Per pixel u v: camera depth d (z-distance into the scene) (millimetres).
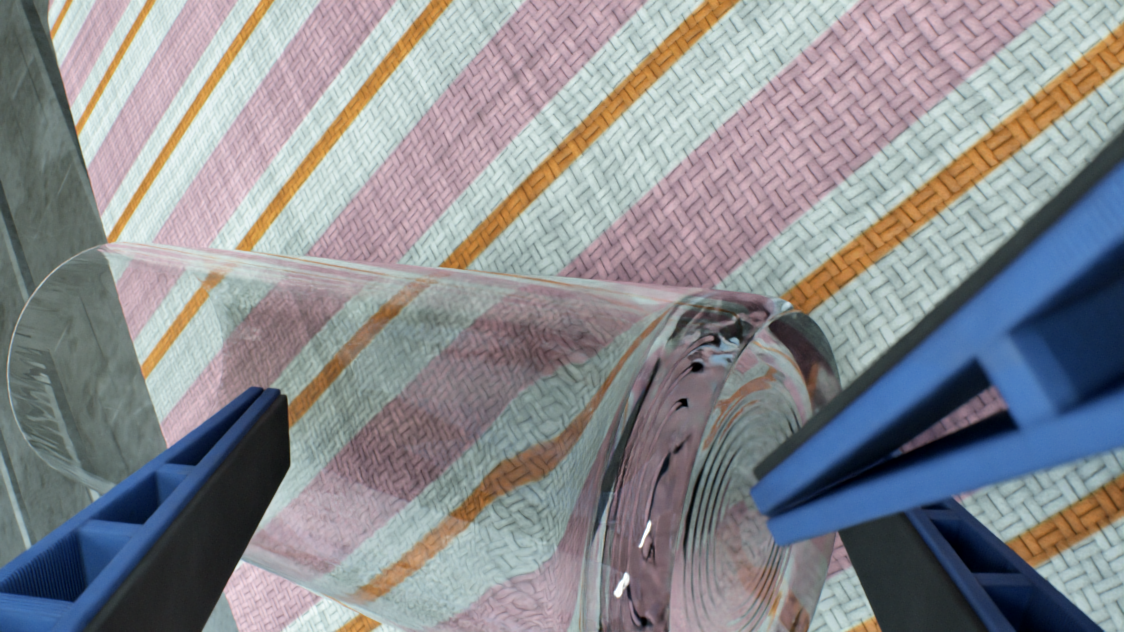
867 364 127
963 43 120
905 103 125
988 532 85
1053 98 112
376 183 190
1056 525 111
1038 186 114
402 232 185
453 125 177
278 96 212
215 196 227
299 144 206
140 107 253
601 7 156
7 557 315
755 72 139
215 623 228
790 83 135
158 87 247
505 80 169
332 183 198
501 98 169
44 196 297
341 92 197
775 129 137
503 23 170
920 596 82
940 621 77
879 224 127
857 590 127
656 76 149
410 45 185
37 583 69
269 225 212
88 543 75
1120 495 106
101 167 267
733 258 140
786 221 135
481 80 173
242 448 95
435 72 180
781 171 136
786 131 135
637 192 151
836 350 130
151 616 72
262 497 102
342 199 196
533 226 164
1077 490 110
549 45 163
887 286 126
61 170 289
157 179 245
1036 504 113
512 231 167
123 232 257
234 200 221
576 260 158
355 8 196
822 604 130
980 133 118
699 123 144
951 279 120
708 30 144
